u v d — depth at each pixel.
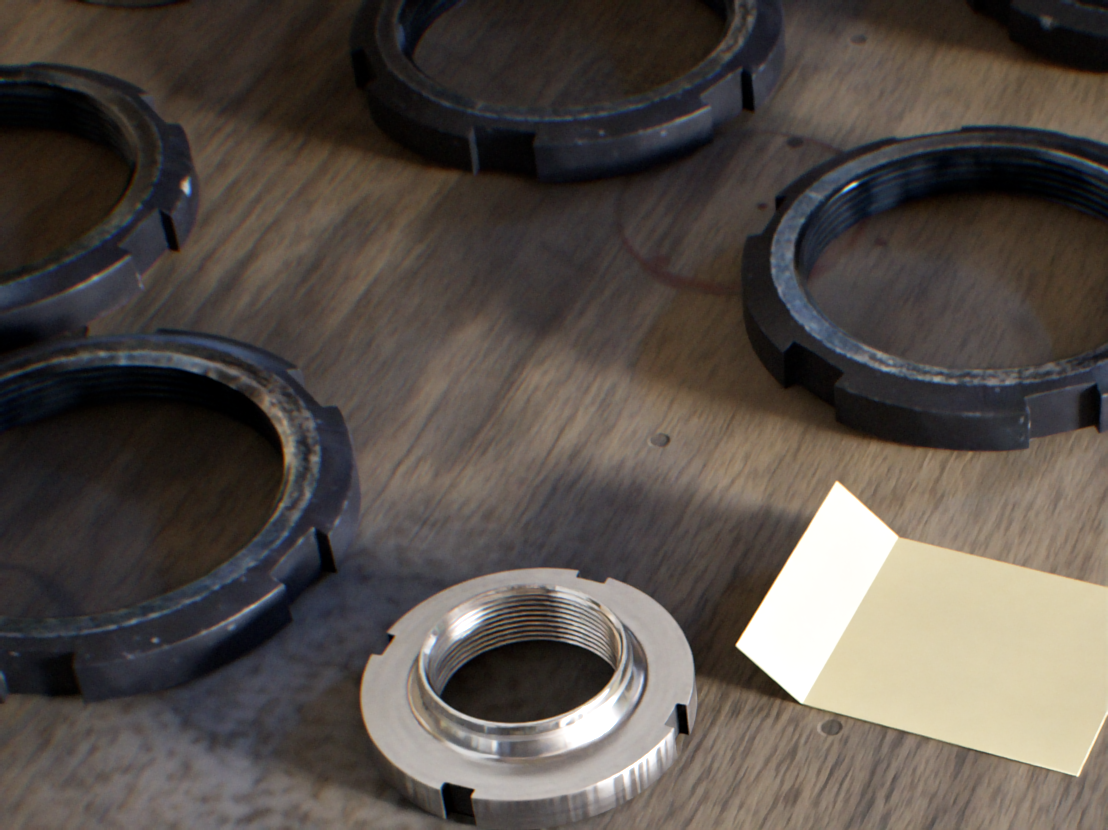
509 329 0.564
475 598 0.485
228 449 0.540
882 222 0.585
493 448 0.537
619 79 0.627
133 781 0.477
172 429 0.544
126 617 0.487
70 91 0.608
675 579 0.509
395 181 0.602
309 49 0.641
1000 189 0.587
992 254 0.576
